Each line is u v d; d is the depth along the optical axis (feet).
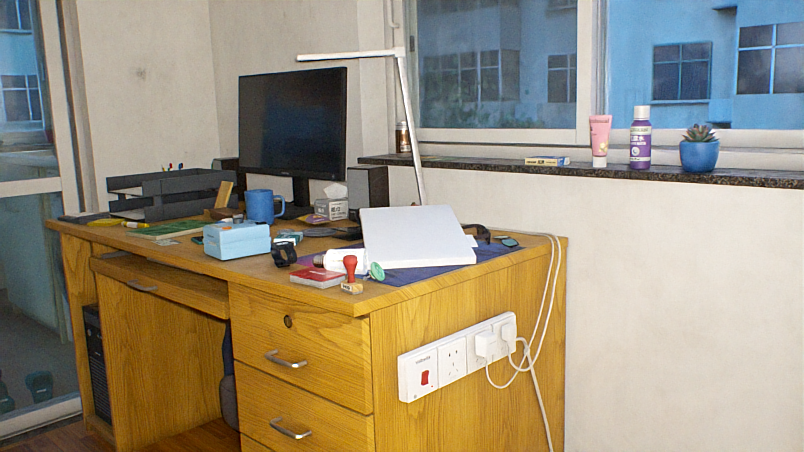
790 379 4.454
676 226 4.835
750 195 4.457
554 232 5.551
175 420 7.525
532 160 5.521
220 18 8.458
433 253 4.629
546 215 5.580
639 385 5.226
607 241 5.231
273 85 7.047
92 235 6.309
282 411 4.602
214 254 5.026
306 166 6.754
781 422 4.534
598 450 5.572
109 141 7.887
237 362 4.925
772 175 4.378
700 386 4.889
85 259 7.472
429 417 4.392
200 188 7.130
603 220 5.228
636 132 4.927
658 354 5.078
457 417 4.608
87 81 7.640
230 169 7.904
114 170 7.963
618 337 5.289
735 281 4.607
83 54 7.579
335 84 6.368
